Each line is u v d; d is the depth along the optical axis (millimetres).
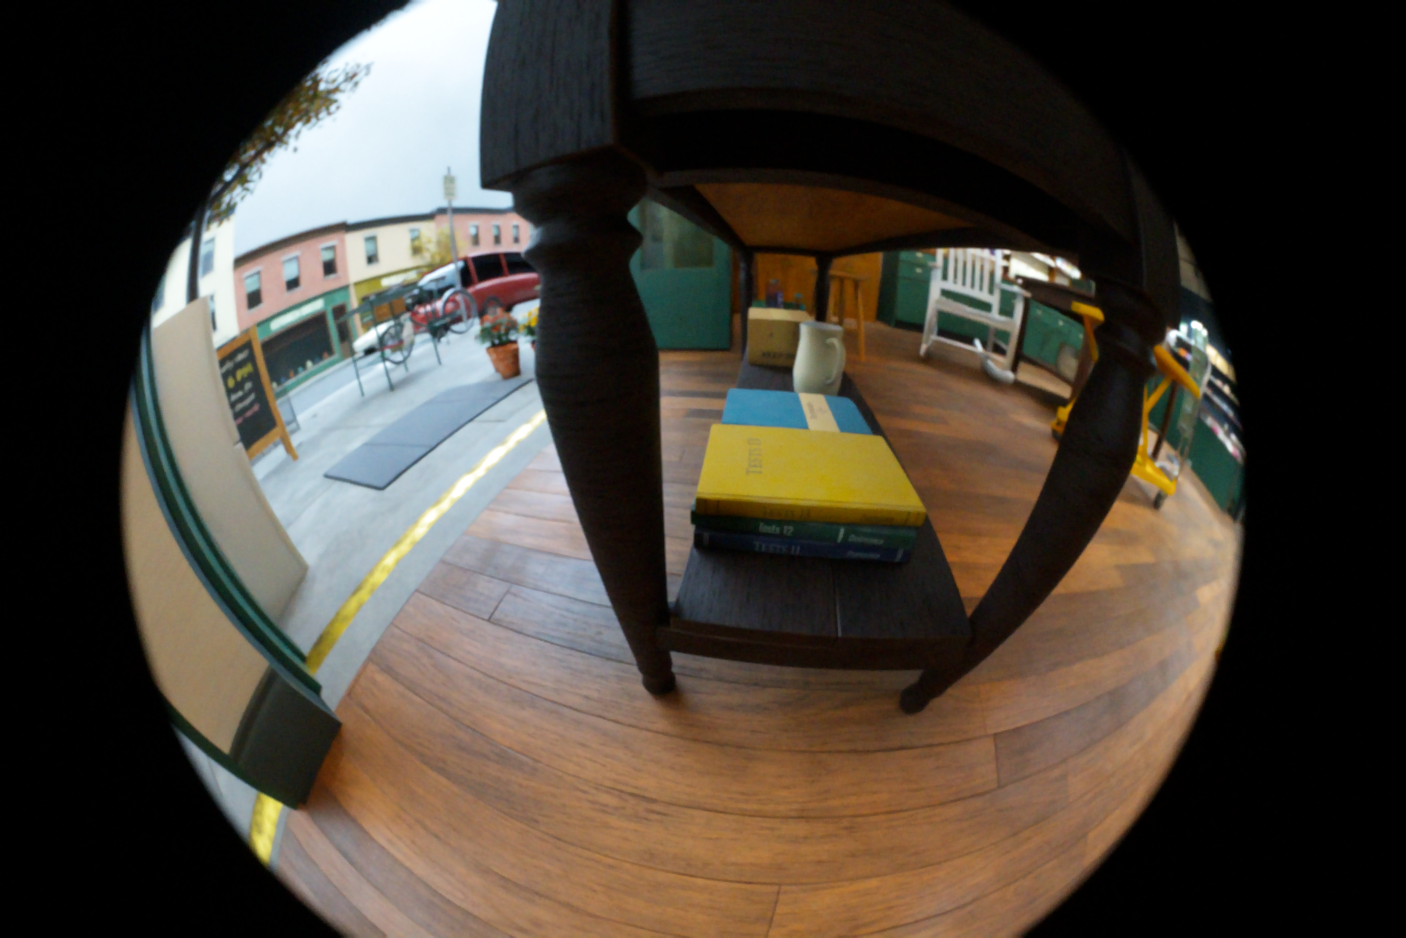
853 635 240
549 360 145
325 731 229
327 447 1193
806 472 321
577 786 283
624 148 88
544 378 152
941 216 232
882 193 169
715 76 61
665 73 62
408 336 2046
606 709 368
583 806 263
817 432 389
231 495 281
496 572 555
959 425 989
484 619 472
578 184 97
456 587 522
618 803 269
